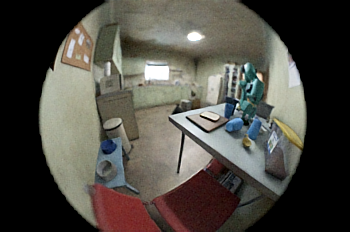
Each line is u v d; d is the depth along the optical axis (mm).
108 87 795
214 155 230
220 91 2774
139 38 1470
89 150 380
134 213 59
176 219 132
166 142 1291
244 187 330
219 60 2579
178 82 3291
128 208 61
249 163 138
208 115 430
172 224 104
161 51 2629
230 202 151
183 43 2053
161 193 532
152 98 2807
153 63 4509
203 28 965
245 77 572
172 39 1784
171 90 3107
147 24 858
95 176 262
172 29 1191
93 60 445
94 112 651
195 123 383
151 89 2645
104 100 798
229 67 2250
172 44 2179
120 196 75
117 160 478
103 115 855
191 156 1013
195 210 172
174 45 2267
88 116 493
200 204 200
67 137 142
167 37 1644
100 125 788
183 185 320
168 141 1316
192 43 1970
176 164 896
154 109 2850
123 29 766
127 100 1010
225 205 148
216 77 2574
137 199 120
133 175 684
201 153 1052
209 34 1171
